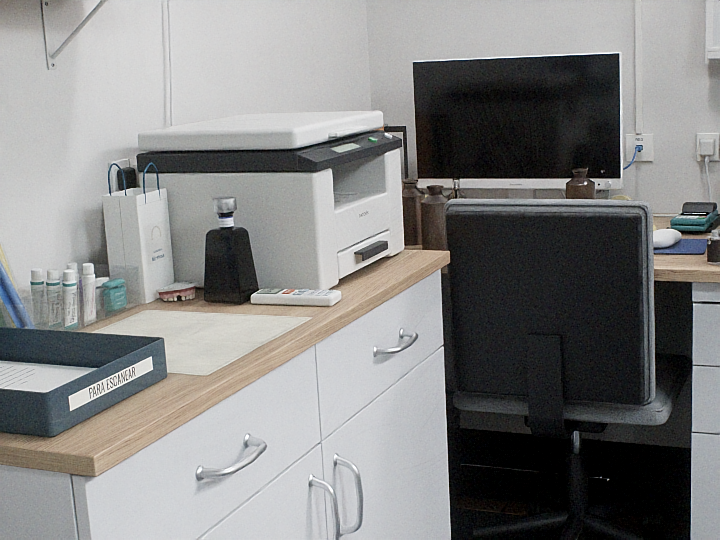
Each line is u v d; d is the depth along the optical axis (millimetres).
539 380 2337
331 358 1851
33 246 1907
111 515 1308
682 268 2263
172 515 1428
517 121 2852
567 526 2603
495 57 2845
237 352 1630
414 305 2193
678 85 2865
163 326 1807
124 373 1434
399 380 2138
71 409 1337
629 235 2192
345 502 1922
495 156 2894
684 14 2824
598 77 2749
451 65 2890
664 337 2939
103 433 1315
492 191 3120
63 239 1979
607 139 2772
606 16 2900
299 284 1977
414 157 3190
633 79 2907
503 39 3019
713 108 2843
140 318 1870
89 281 1841
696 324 2296
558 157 2830
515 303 2328
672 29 2843
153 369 1494
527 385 2371
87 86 2026
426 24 3095
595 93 2760
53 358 1600
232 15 2486
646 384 2298
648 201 2957
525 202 2288
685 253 2392
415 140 2976
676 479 3074
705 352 2300
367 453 2003
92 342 1566
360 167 2240
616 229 2199
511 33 3007
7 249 1848
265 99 2637
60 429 1320
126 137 2140
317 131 1997
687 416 3034
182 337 1730
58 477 1274
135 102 2163
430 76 2918
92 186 2050
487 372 2399
